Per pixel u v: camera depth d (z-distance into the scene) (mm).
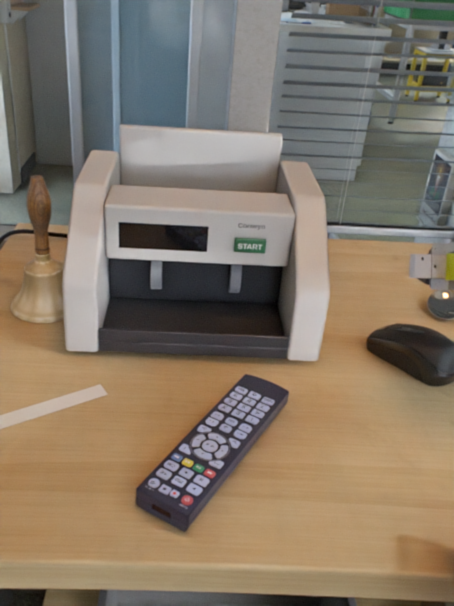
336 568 460
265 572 458
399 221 3528
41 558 451
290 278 669
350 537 484
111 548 461
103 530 475
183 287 730
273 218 654
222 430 547
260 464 544
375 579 463
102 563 452
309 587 467
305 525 490
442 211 1401
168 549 463
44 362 653
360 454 563
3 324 712
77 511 488
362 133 3960
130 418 585
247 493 514
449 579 463
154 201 661
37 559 451
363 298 818
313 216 665
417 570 463
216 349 662
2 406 590
